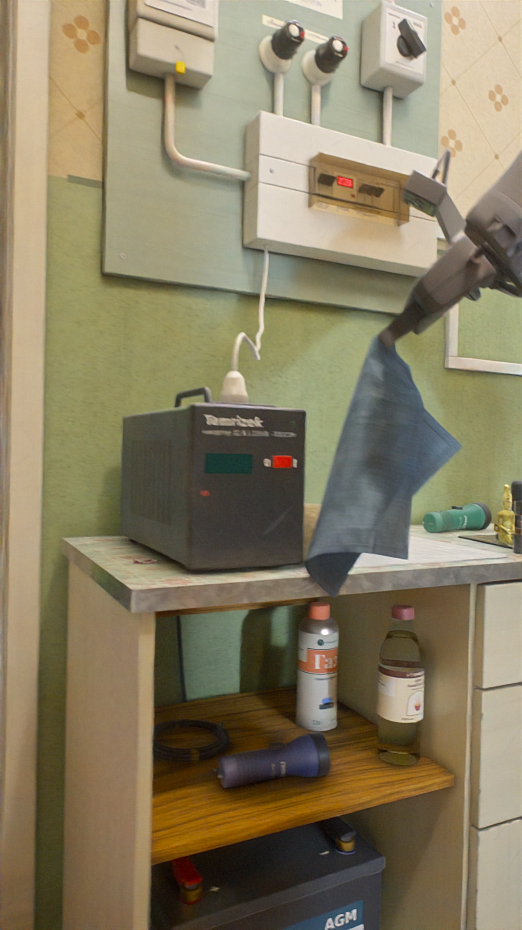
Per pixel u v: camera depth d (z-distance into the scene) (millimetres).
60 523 1093
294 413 819
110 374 1123
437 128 1392
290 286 1247
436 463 740
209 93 1166
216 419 772
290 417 816
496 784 908
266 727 1069
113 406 1127
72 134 1086
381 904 1074
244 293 1221
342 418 1332
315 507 871
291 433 817
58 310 1083
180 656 1166
